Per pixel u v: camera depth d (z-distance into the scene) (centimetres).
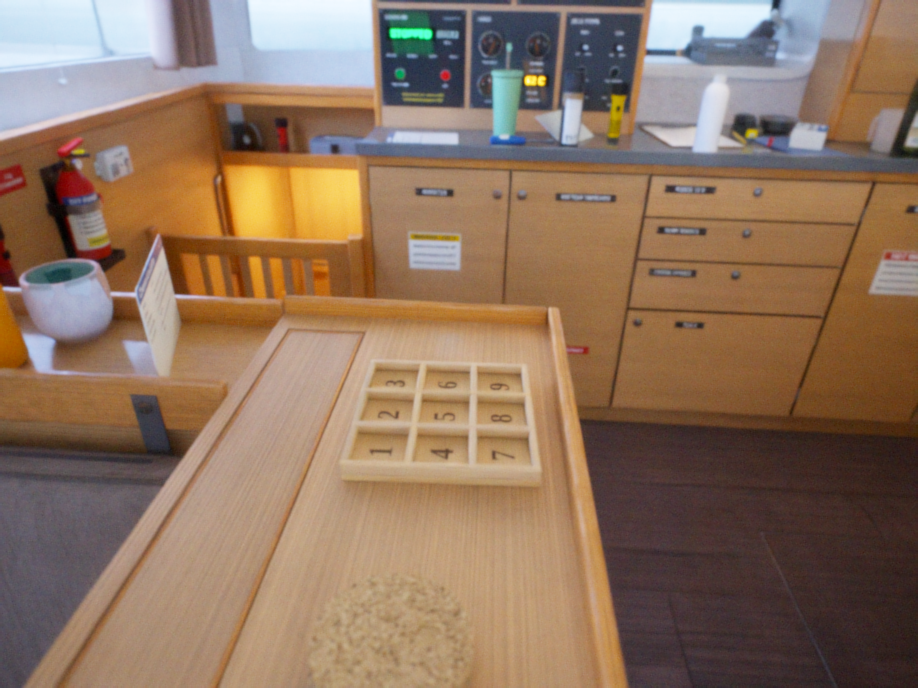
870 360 189.6
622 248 176.7
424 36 178.9
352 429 54.8
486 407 59.9
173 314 75.9
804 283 178.4
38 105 153.3
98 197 147.4
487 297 187.5
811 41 199.4
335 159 223.4
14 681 72.1
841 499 179.8
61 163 137.2
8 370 63.0
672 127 197.9
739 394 199.0
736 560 159.4
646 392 201.0
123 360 71.7
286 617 40.2
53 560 62.8
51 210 140.9
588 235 175.4
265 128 234.6
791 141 174.8
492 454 53.7
